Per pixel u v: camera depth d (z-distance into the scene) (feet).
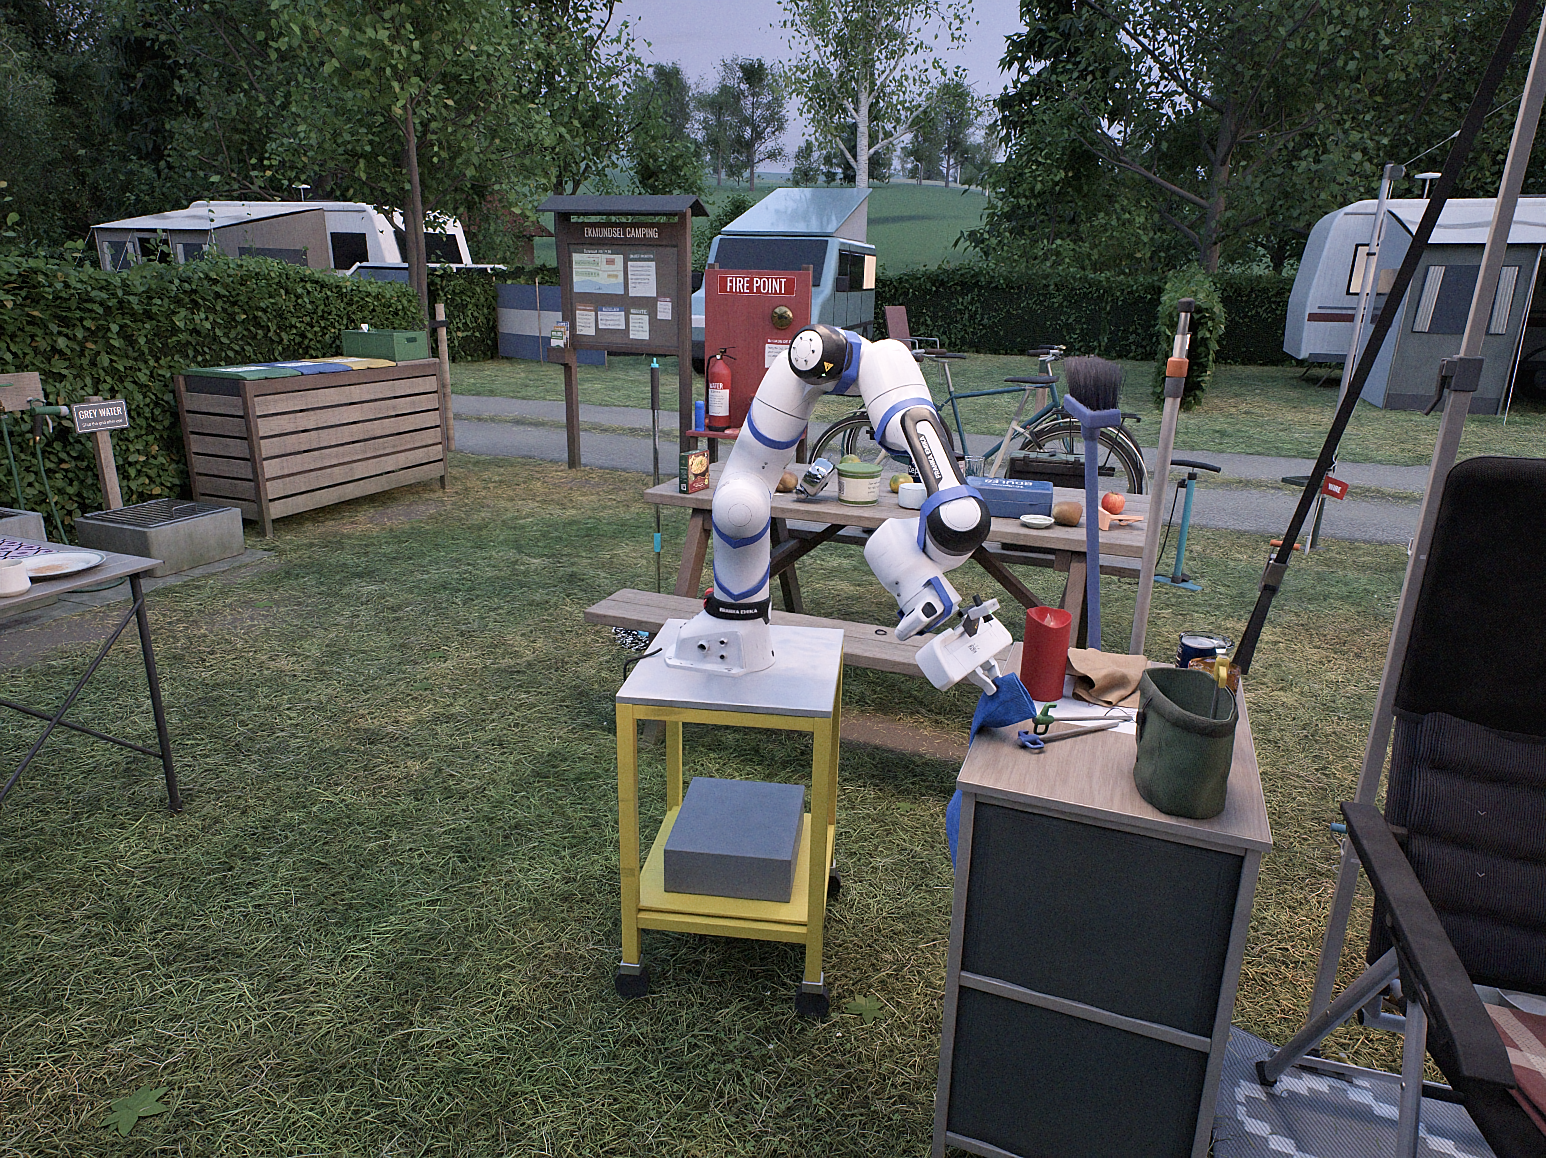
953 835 5.350
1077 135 61.868
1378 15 53.479
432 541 17.294
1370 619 14.499
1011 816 4.632
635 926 6.383
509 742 10.032
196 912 7.347
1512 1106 3.992
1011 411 36.475
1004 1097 5.069
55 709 10.595
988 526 4.926
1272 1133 5.677
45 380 15.618
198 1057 6.056
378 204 45.456
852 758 9.871
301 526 18.149
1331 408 38.751
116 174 90.821
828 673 6.308
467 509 19.576
